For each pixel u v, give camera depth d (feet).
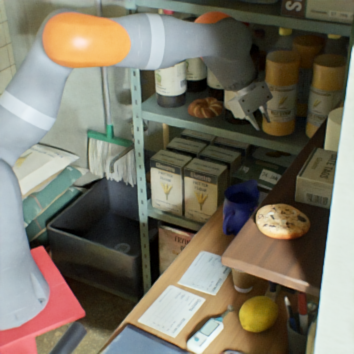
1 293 5.489
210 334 4.801
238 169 7.138
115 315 8.760
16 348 6.035
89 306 8.918
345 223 2.719
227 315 5.043
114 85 9.136
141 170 7.508
